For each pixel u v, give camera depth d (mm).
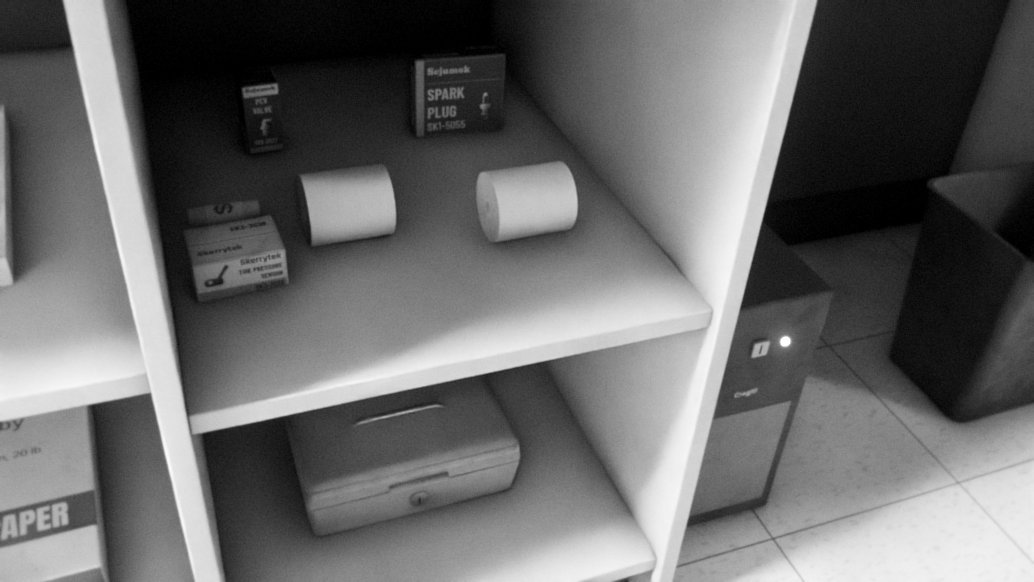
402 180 1013
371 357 783
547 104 1152
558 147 1090
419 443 1075
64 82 1046
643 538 1088
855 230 1814
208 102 1134
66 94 1023
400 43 1275
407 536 1073
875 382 1478
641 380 1029
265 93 1006
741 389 1092
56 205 850
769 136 748
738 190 790
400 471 1047
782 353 1080
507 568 1046
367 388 766
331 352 786
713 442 1132
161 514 1080
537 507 1116
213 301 832
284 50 1225
